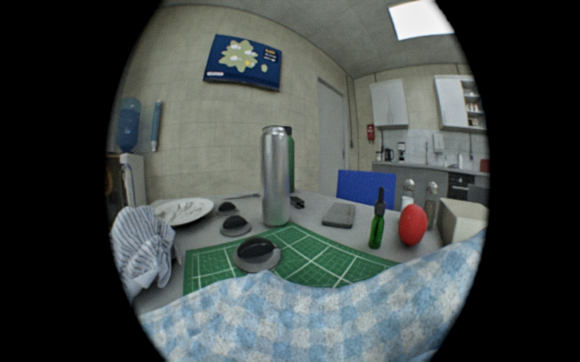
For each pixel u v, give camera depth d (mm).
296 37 1524
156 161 608
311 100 1797
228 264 135
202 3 484
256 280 98
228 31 886
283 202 258
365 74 2325
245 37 1047
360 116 2685
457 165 774
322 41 1666
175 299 52
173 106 677
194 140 896
